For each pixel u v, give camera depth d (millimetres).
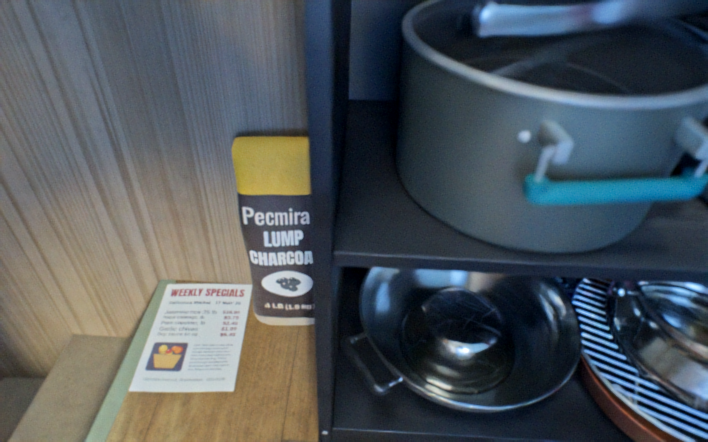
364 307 642
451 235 414
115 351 976
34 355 1069
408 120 415
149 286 895
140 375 722
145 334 783
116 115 662
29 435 840
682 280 396
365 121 567
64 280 895
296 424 674
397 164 474
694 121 323
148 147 694
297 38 581
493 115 333
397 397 618
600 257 398
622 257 398
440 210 415
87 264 864
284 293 751
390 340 670
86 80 630
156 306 829
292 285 739
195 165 710
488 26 315
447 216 412
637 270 391
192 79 621
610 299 612
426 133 390
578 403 617
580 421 599
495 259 393
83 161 716
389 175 482
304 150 627
